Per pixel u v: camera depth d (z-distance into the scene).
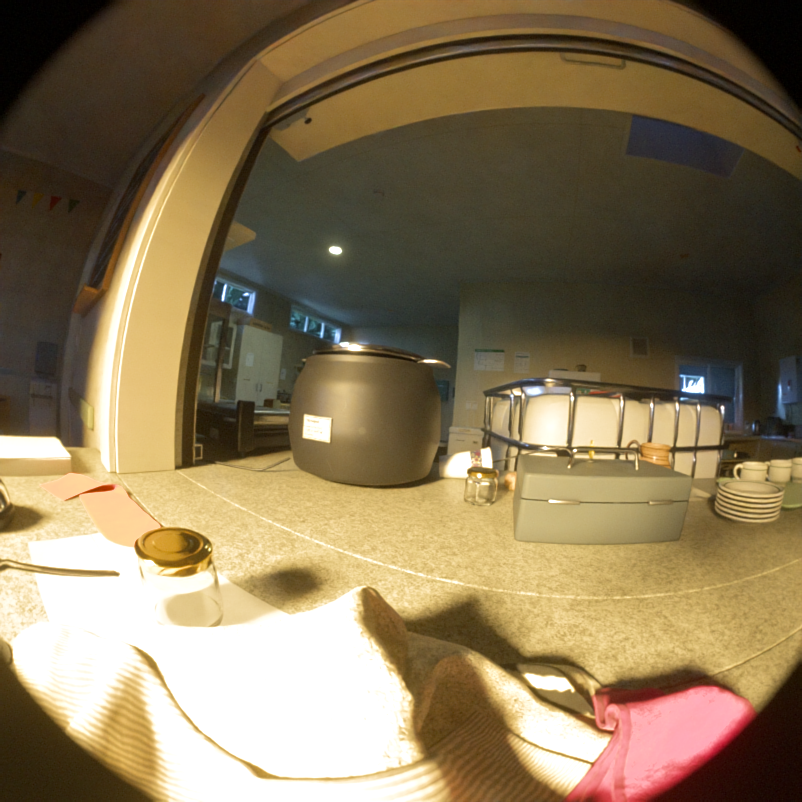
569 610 0.177
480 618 0.183
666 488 0.269
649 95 0.282
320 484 0.539
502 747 0.055
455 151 1.836
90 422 0.437
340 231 3.200
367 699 0.057
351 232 3.220
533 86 0.408
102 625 0.075
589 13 0.165
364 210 2.766
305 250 3.680
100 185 1.602
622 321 3.385
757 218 1.035
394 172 2.158
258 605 0.170
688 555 0.207
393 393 0.521
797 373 1.297
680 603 0.134
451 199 2.478
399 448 0.518
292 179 2.220
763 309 2.052
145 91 0.832
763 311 2.060
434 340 6.953
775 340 1.833
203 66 0.870
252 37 0.750
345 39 0.381
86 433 0.511
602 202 2.009
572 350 3.662
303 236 3.305
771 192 0.643
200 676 0.061
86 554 0.129
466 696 0.087
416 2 0.262
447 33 0.311
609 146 1.352
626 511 0.286
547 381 0.937
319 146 0.693
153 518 0.247
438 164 2.013
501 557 0.290
